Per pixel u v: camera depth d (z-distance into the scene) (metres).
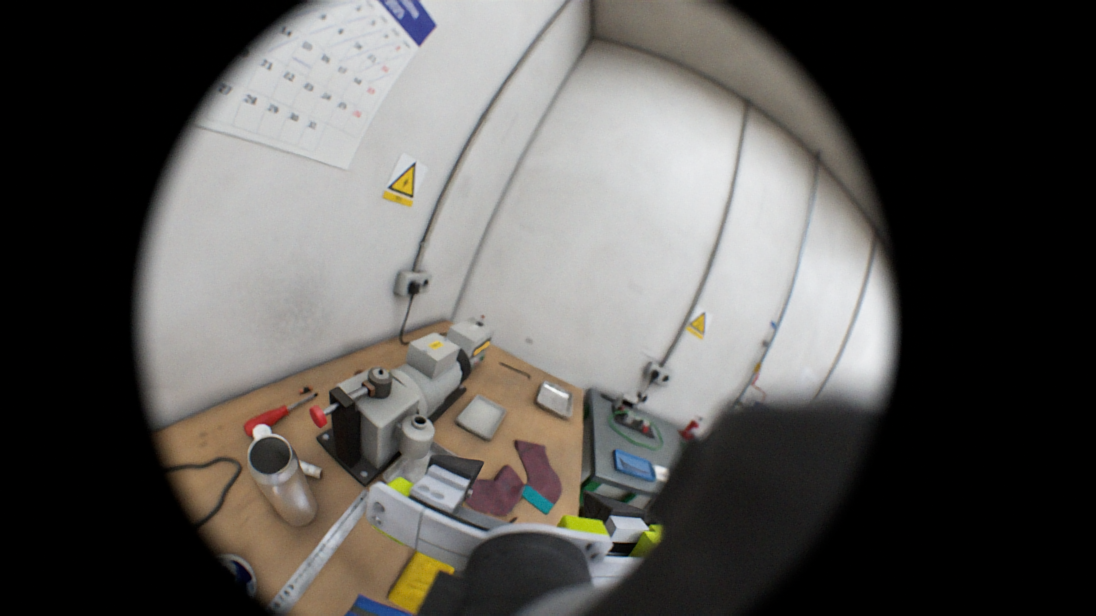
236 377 0.234
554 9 0.369
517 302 1.148
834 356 0.607
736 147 0.663
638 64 0.690
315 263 0.372
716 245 0.826
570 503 0.425
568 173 0.971
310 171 0.255
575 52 0.705
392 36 0.181
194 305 0.133
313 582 0.095
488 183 0.889
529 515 0.367
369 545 0.190
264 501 0.141
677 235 0.892
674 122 0.748
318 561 0.124
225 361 0.206
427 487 0.090
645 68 0.687
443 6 0.183
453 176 0.642
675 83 0.665
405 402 0.356
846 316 0.537
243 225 0.182
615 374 1.086
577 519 0.082
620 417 0.907
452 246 0.910
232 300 0.204
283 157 0.191
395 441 0.350
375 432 0.289
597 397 1.034
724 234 0.811
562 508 0.406
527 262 1.102
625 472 0.575
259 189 0.181
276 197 0.219
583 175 0.955
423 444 0.319
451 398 0.625
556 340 1.132
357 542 0.184
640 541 0.075
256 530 0.100
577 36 0.603
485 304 1.190
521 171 1.023
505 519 0.342
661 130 0.785
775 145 0.552
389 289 0.672
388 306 0.704
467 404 0.650
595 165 0.929
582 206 0.989
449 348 0.515
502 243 1.115
